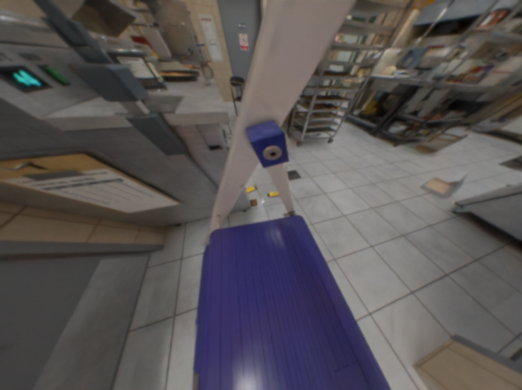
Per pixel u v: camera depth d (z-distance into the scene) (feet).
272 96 0.236
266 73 0.203
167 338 1.792
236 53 10.021
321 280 0.573
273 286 0.551
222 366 0.402
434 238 3.028
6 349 1.018
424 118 5.354
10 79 0.625
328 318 0.488
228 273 0.577
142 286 2.186
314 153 5.743
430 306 2.145
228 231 0.722
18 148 0.776
